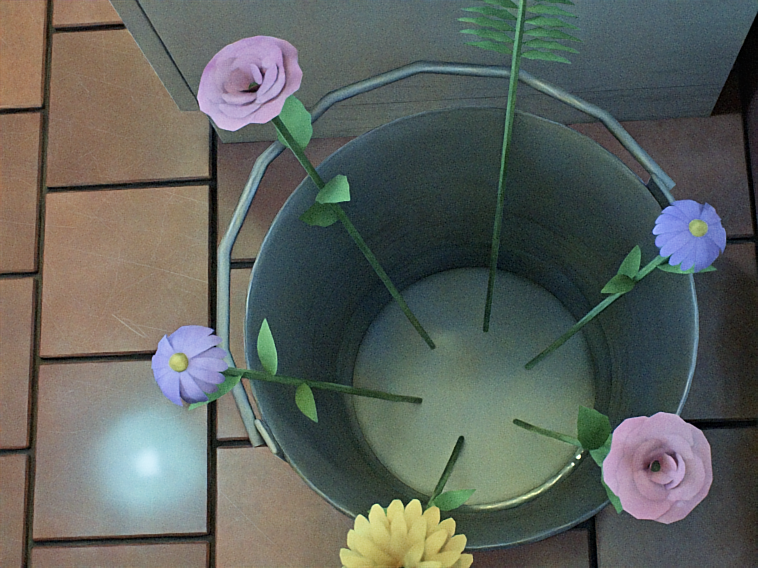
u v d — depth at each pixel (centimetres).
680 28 88.7
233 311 104.6
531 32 71.6
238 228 74.1
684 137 105.3
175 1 82.4
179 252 106.2
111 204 107.7
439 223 93.5
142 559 100.2
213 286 106.1
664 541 97.4
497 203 85.6
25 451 103.9
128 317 105.1
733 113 105.4
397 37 88.7
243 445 102.7
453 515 89.8
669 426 66.3
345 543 99.3
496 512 91.7
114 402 103.5
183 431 102.5
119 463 102.2
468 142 82.4
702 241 70.3
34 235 107.6
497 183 87.5
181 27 86.2
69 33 111.9
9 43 112.1
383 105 100.9
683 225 70.5
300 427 81.2
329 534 99.6
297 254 82.5
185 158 108.2
